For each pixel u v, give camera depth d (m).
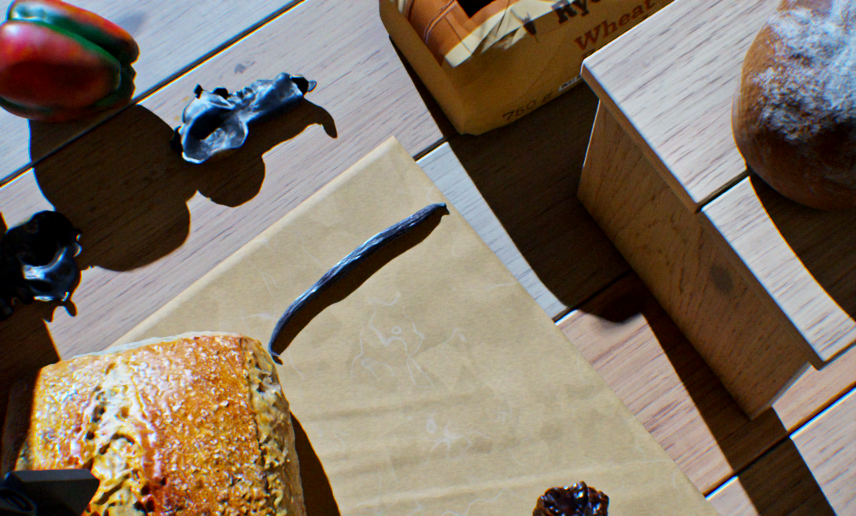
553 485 0.865
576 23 0.864
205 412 0.789
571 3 0.860
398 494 0.864
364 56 0.956
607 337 0.895
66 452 0.774
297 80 0.942
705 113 0.735
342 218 0.919
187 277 0.908
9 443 0.809
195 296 0.903
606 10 0.869
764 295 0.711
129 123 0.942
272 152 0.935
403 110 0.944
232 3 0.969
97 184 0.928
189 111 0.939
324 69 0.953
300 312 0.900
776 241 0.713
